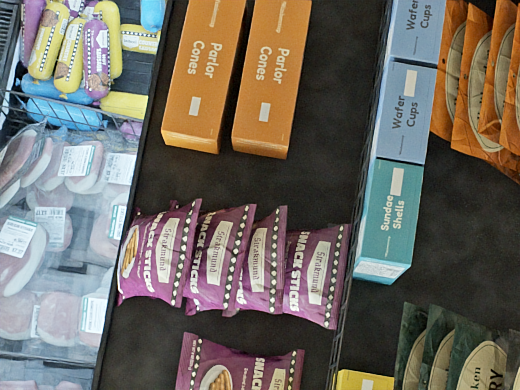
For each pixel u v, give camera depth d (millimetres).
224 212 1380
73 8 2301
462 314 1453
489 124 1334
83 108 2080
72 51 2252
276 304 1351
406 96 1304
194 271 1367
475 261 1468
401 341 1267
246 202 1485
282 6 1463
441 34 1322
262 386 1389
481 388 1291
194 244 1381
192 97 1435
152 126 1507
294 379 1410
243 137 1424
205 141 1435
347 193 1488
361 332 1447
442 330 1291
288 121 1429
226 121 1509
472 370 1286
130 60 2369
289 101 1434
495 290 1460
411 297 1457
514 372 1262
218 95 1436
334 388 1282
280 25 1457
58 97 2303
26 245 2147
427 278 1463
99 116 2293
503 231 1477
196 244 1379
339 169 1495
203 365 1406
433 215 1482
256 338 1445
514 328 1449
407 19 1325
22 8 2278
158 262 1346
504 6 1361
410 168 1285
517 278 1463
